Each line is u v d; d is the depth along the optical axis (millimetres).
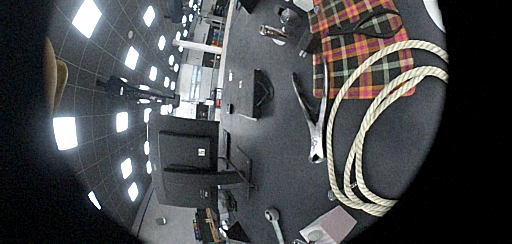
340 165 114
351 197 50
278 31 270
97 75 1219
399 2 52
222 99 1072
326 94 177
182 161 342
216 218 383
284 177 218
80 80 678
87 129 640
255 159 369
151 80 4750
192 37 12552
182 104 10862
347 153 113
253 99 407
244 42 732
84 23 618
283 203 171
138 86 2159
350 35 154
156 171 288
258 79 435
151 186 2533
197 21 13940
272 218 140
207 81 12517
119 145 1672
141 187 1835
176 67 10340
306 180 159
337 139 143
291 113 274
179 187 285
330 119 163
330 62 194
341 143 132
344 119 144
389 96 75
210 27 14434
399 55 67
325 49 209
